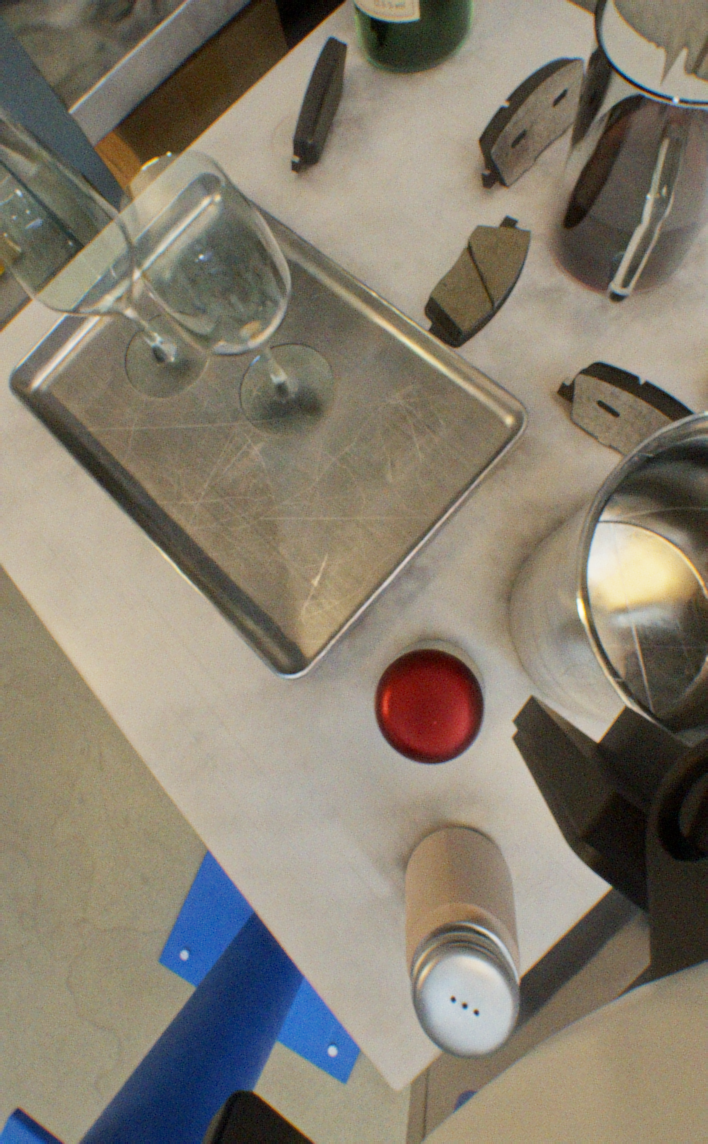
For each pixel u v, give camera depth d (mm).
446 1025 183
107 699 341
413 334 337
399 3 339
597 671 170
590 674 179
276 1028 767
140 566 354
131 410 372
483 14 385
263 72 512
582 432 320
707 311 320
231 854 312
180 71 465
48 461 380
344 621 321
